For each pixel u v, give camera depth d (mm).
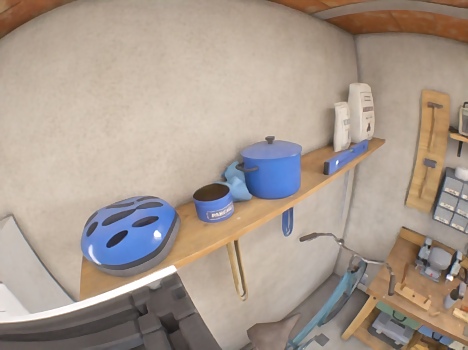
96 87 397
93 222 346
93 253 329
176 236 480
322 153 897
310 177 679
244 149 621
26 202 351
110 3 324
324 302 1576
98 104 414
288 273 1215
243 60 599
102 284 337
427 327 461
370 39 859
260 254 957
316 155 882
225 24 522
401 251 987
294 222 1043
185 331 66
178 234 487
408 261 891
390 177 1110
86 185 451
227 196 511
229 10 510
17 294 202
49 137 361
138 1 363
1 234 237
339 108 797
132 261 354
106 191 487
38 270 355
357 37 927
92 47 353
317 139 948
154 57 453
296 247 1152
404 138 941
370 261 862
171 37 456
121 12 354
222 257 811
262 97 687
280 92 727
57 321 60
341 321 1331
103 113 429
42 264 393
